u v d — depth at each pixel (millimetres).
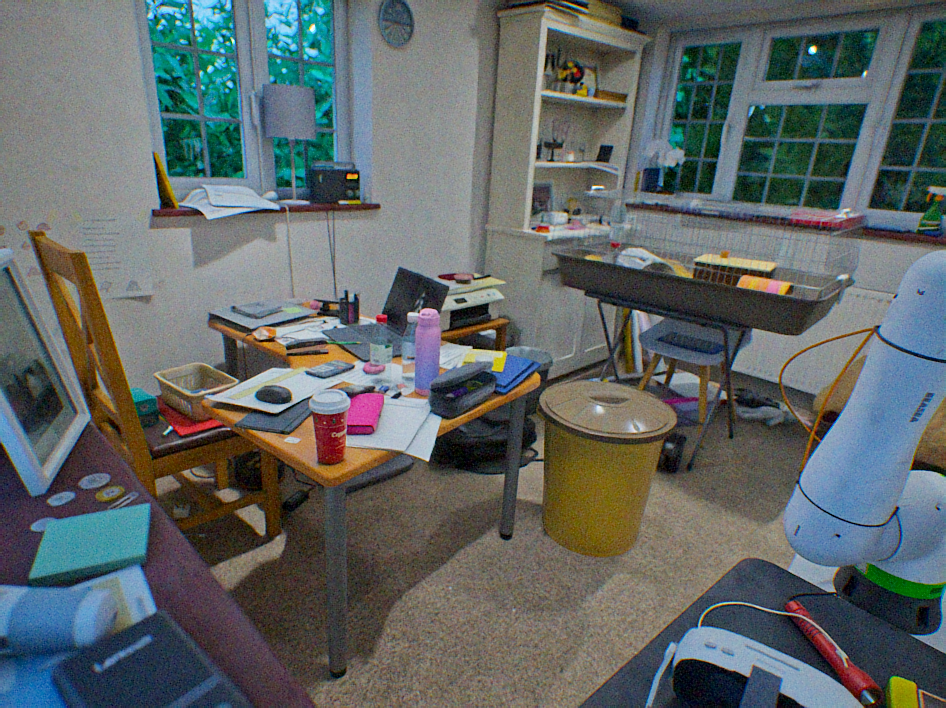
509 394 1789
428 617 1776
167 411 1930
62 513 551
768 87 3393
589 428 1890
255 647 419
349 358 1994
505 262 3326
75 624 398
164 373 1986
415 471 2545
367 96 2667
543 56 2919
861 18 3045
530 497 2406
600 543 2046
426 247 3113
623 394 2054
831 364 3217
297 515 2211
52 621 396
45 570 469
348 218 2734
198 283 2342
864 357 2984
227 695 365
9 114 1823
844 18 3085
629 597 1904
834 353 3197
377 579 1915
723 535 2244
